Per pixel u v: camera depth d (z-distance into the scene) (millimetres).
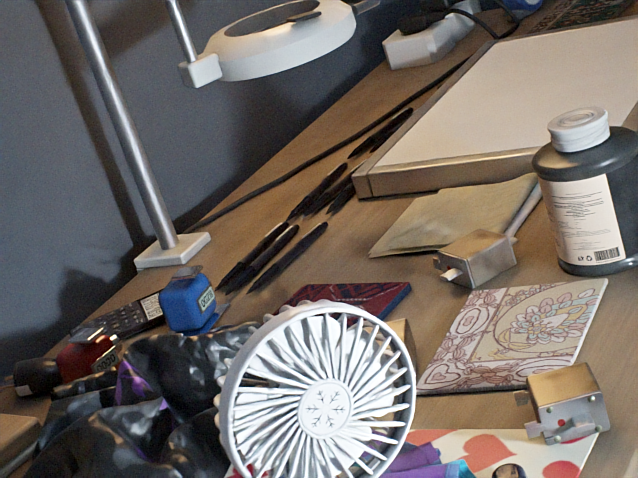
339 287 1219
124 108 1400
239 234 1465
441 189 1371
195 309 1231
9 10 1378
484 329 1061
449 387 992
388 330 666
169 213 1579
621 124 1324
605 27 1662
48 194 1405
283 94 1816
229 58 1241
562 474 849
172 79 1605
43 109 1409
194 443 987
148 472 942
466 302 1117
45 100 1413
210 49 1272
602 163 1056
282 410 649
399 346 672
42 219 1394
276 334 655
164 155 1580
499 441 908
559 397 878
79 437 977
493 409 953
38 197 1392
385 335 677
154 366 1079
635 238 1085
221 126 1685
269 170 1648
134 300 1377
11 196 1359
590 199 1069
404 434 684
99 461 947
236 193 1604
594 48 1593
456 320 1091
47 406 1199
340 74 1955
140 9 1563
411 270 1227
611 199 1069
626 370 946
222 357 1065
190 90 1634
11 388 1263
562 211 1087
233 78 1251
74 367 1165
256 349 636
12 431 1109
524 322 1051
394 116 1657
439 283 1181
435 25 1899
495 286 1140
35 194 1388
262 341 637
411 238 1276
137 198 1530
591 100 1421
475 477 874
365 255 1295
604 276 1093
